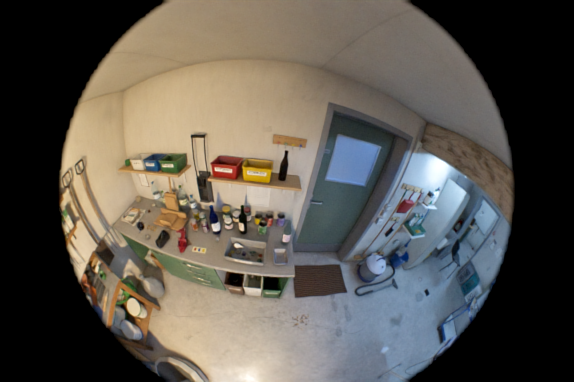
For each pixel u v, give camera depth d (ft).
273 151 3.552
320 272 6.113
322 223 5.965
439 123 2.176
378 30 0.532
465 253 6.060
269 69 2.440
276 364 2.214
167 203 3.562
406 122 3.032
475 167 1.234
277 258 3.451
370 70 1.669
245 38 1.240
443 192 4.409
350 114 3.032
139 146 2.990
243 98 2.789
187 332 2.448
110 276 1.151
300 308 4.486
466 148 1.482
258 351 2.640
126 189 3.243
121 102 1.840
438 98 1.120
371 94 2.714
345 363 2.079
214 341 2.564
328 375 1.658
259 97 2.808
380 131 3.885
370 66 1.510
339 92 2.757
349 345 2.854
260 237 3.970
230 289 4.249
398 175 4.009
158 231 3.134
